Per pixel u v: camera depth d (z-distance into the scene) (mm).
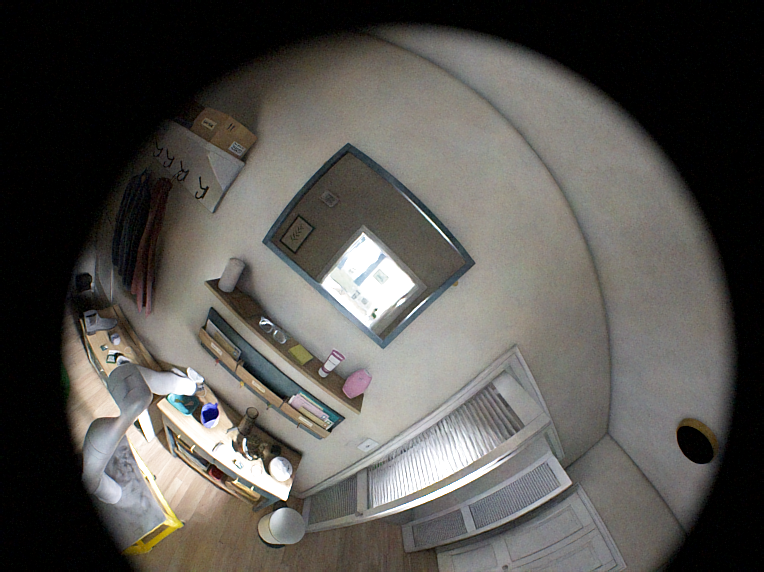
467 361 752
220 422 699
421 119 315
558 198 427
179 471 657
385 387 792
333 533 1285
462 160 398
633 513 539
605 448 1194
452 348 722
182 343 629
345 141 352
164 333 584
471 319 670
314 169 395
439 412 859
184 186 269
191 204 337
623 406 833
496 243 540
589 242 480
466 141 357
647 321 385
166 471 566
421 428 905
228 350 641
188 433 514
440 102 268
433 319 667
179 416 512
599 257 482
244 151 277
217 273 514
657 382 424
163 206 240
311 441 947
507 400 695
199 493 694
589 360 790
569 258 544
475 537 1637
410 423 896
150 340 584
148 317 518
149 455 503
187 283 501
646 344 440
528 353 748
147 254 319
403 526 1833
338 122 306
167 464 601
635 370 588
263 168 355
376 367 746
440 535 1519
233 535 682
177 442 636
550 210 458
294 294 596
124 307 428
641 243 239
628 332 541
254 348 675
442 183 445
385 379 773
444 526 1545
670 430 348
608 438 1221
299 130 300
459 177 432
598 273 548
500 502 1350
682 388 249
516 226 505
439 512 1815
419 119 316
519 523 1420
